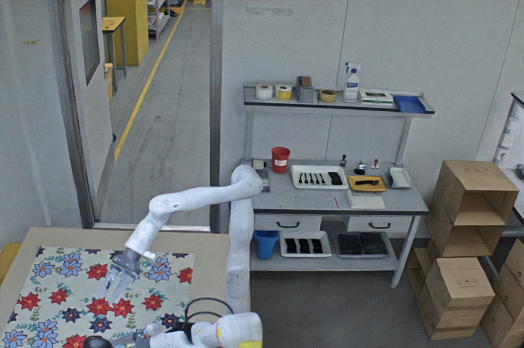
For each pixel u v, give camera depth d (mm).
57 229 2383
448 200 2865
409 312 3088
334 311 3079
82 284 2066
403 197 2971
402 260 3128
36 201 3376
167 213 1502
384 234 3546
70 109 3065
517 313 2573
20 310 1890
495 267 3501
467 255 2948
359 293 3231
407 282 3340
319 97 2796
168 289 2088
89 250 2266
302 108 2770
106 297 2014
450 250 2987
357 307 3116
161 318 1940
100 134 3825
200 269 2215
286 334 2894
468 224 2795
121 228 3683
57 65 2873
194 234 2433
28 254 2199
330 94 2839
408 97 2884
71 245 2287
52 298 1973
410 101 2891
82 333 1829
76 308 1940
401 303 3159
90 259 2212
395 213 2851
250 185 1566
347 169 3228
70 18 2820
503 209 2848
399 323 3001
